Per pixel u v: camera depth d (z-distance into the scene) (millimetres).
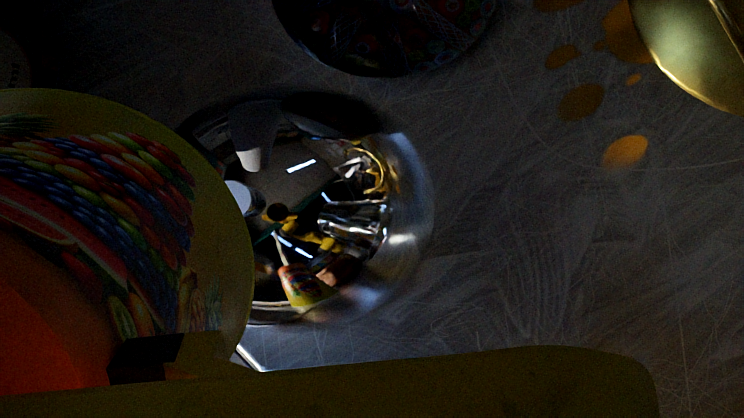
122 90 698
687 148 648
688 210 647
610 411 206
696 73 644
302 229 633
